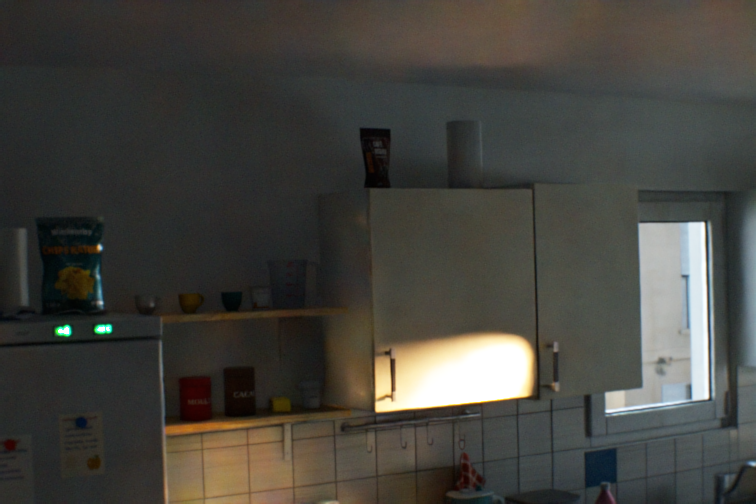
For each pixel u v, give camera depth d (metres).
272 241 3.750
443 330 3.666
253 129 3.724
